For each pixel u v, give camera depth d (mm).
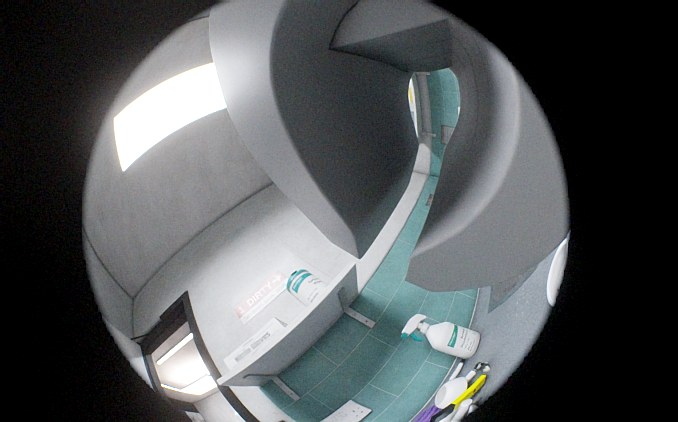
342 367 340
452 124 775
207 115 867
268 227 1016
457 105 641
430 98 763
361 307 509
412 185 1098
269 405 214
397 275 577
